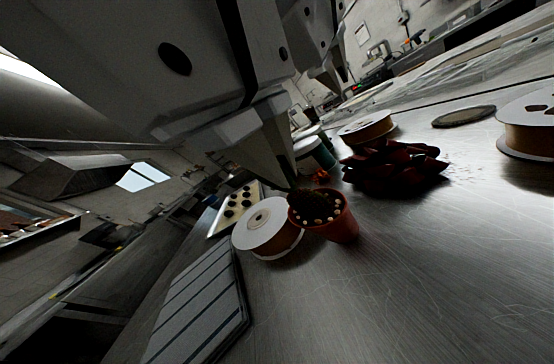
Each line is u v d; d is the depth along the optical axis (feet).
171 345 0.432
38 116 4.573
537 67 0.626
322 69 0.524
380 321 0.263
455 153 0.483
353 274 0.350
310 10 0.393
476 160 0.421
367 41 7.686
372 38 7.427
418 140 0.656
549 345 0.173
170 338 0.456
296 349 0.293
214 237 1.015
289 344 0.306
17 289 3.122
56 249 3.982
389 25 6.589
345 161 0.575
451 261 0.277
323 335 0.289
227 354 0.355
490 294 0.224
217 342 0.365
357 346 0.253
